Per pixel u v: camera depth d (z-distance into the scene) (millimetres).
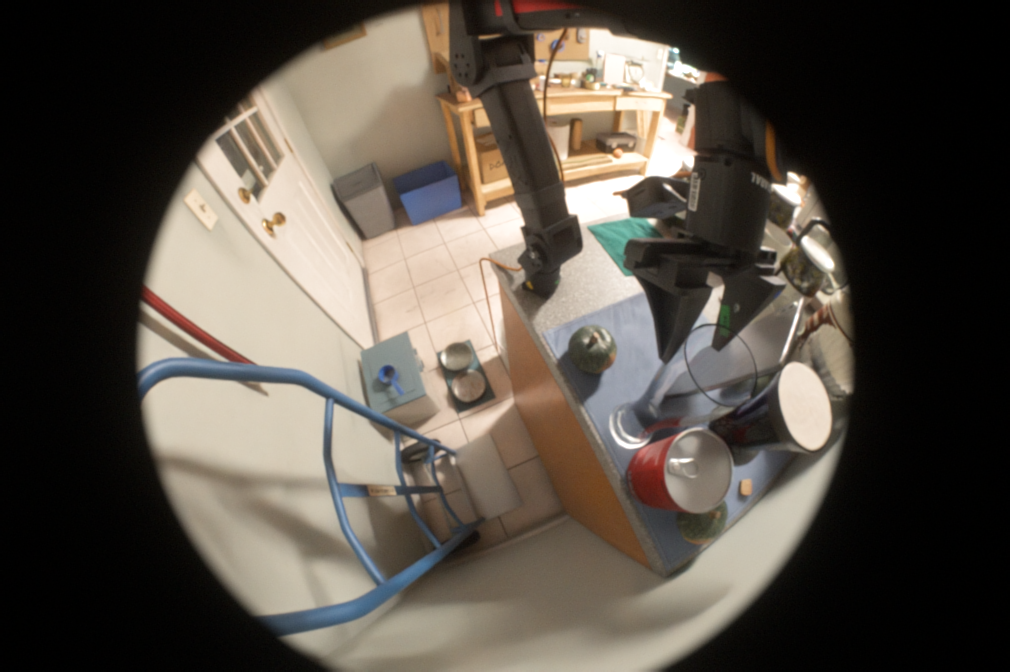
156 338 250
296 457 541
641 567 324
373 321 1629
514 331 600
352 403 479
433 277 1745
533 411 813
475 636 303
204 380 347
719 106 90
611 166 1978
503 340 1351
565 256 363
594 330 374
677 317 152
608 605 264
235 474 344
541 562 585
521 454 1205
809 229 346
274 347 614
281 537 374
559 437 587
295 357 703
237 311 496
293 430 573
